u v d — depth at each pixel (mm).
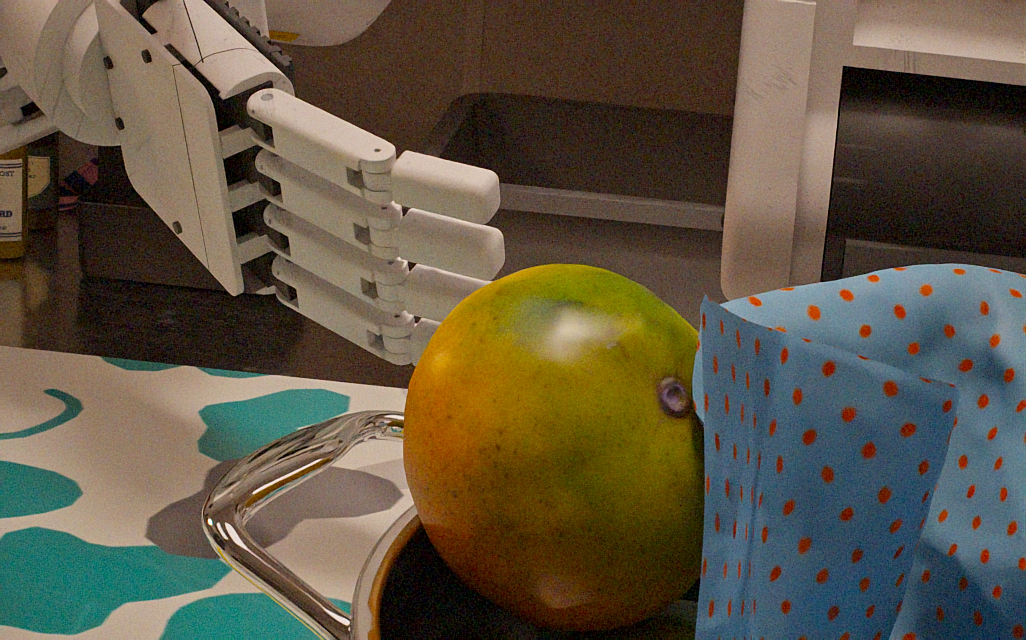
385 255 680
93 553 703
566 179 2634
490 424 490
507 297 508
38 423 799
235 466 540
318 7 1067
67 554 701
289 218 707
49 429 795
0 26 780
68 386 835
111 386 838
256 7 802
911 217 1156
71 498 741
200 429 805
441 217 671
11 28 772
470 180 650
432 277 682
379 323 699
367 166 661
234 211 713
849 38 1139
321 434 553
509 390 491
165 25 718
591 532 489
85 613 665
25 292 2428
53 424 799
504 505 489
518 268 2320
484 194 649
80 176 2757
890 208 1156
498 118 2628
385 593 489
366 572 492
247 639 658
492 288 515
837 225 1165
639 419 494
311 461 536
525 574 494
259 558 500
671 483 495
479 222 654
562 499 487
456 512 496
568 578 493
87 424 802
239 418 818
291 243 707
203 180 718
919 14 1148
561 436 487
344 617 489
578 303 503
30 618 658
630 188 2627
